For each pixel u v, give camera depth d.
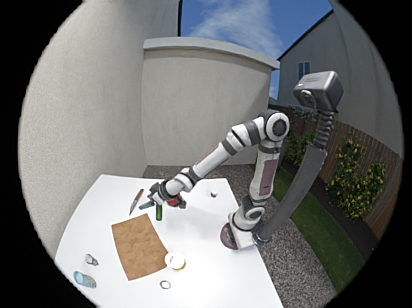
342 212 0.942
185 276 0.256
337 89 0.079
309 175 0.177
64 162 0.303
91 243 0.195
